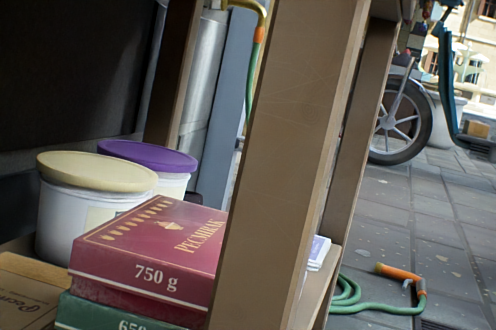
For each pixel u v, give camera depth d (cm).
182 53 132.9
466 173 472.7
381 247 220.3
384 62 124.8
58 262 89.3
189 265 56.0
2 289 74.8
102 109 122.4
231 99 190.4
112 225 62.1
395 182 362.1
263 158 44.4
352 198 129.4
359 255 205.0
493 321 172.3
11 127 94.4
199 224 68.7
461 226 284.0
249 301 45.9
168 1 141.5
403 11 108.9
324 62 42.7
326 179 47.4
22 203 102.7
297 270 45.1
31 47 94.3
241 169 44.9
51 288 78.0
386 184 347.8
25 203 103.6
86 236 57.5
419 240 241.0
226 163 193.2
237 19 187.1
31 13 92.2
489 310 180.6
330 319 148.8
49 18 97.0
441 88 398.5
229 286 46.0
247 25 186.7
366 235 231.9
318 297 99.6
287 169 44.1
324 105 43.1
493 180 466.6
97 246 55.8
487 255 241.4
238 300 46.0
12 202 99.7
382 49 124.6
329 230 131.2
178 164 106.5
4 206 97.8
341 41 42.3
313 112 43.3
